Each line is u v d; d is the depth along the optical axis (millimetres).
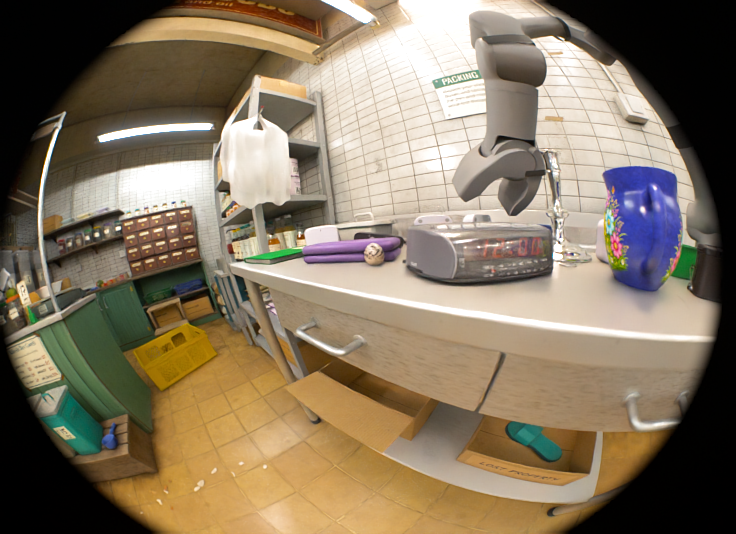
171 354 885
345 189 798
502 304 108
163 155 1315
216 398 788
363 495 308
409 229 197
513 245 145
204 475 269
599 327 53
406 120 514
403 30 264
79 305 304
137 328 1184
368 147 652
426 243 166
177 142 1362
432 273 165
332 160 789
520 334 86
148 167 1222
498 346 97
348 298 175
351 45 426
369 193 728
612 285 85
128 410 324
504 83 86
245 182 511
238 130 440
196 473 262
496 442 321
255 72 994
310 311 286
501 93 100
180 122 891
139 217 1190
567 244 187
